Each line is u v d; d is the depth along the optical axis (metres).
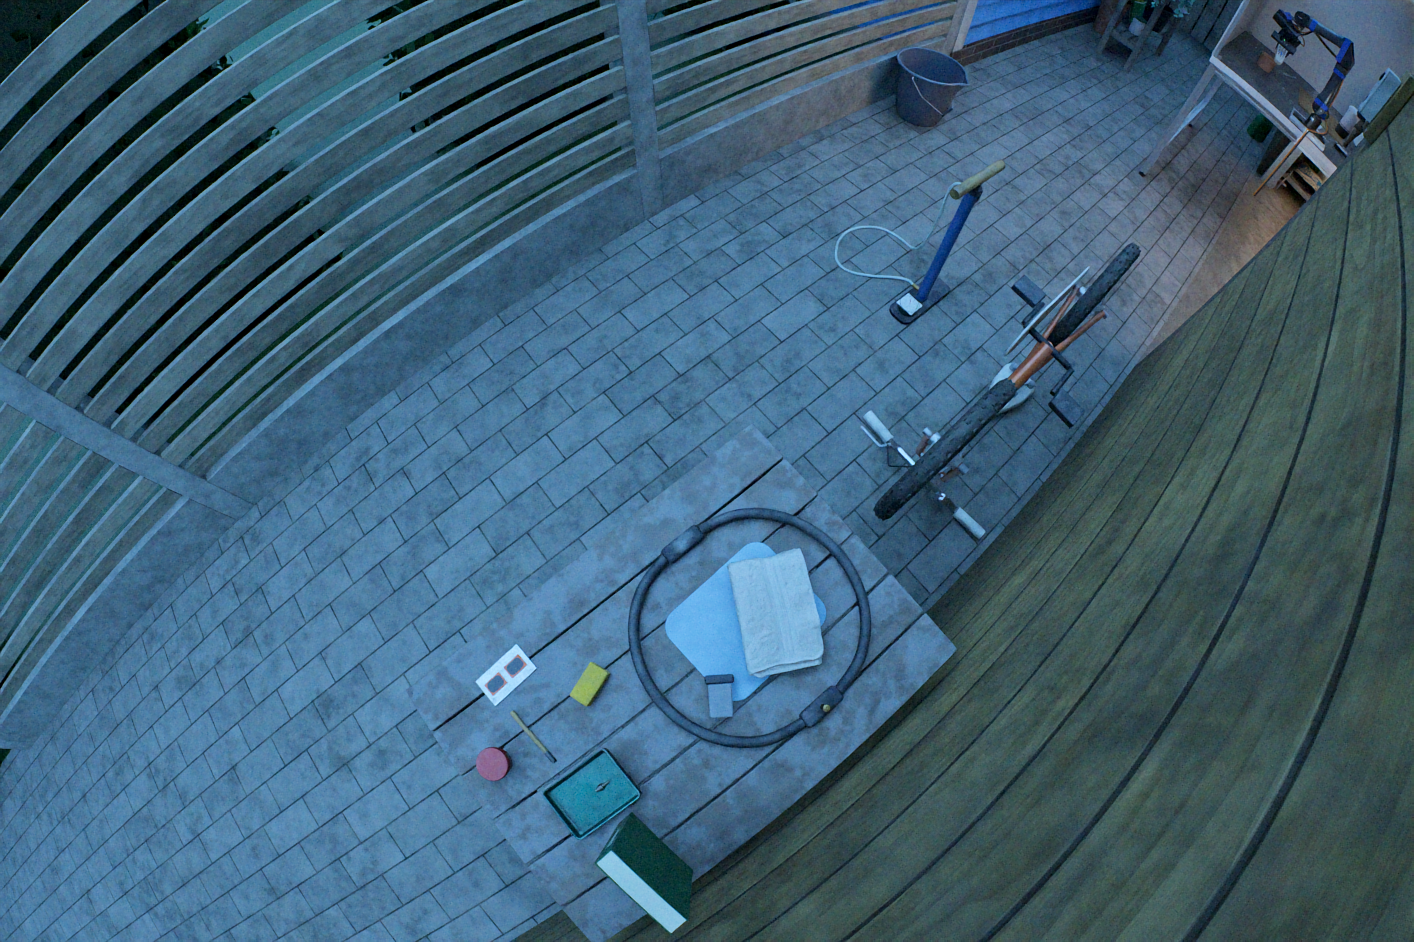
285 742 1.307
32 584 0.961
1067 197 1.977
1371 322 0.335
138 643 1.393
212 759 1.271
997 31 2.214
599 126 1.444
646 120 1.530
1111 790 0.298
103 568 1.180
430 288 1.501
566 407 1.656
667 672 0.807
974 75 2.299
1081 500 1.019
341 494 1.576
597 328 1.751
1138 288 1.807
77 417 0.874
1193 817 0.211
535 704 0.792
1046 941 0.222
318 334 1.326
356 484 1.586
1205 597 0.378
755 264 1.829
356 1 0.758
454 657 0.817
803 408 1.637
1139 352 1.700
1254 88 1.297
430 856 1.211
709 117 1.681
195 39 0.589
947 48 2.115
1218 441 0.586
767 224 1.894
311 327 1.292
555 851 0.712
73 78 0.450
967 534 1.492
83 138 0.541
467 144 1.220
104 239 0.704
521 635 0.829
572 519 1.535
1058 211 1.942
